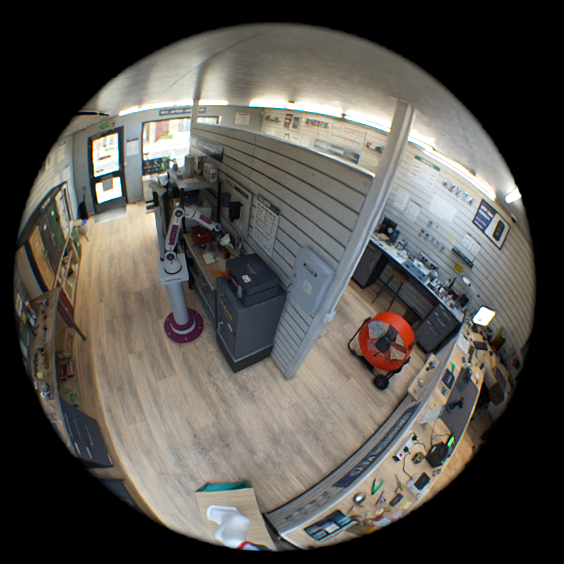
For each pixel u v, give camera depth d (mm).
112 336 2059
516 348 1408
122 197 4213
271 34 225
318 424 1852
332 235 1143
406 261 2759
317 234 1237
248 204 1758
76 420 873
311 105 1912
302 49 322
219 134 1899
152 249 3298
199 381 1982
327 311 1395
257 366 2234
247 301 1441
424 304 3011
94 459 741
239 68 629
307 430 1796
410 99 450
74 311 2094
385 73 318
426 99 351
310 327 1562
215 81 966
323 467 1515
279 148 1250
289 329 1826
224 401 1889
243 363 2056
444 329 2275
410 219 2830
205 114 3986
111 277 2684
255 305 1507
